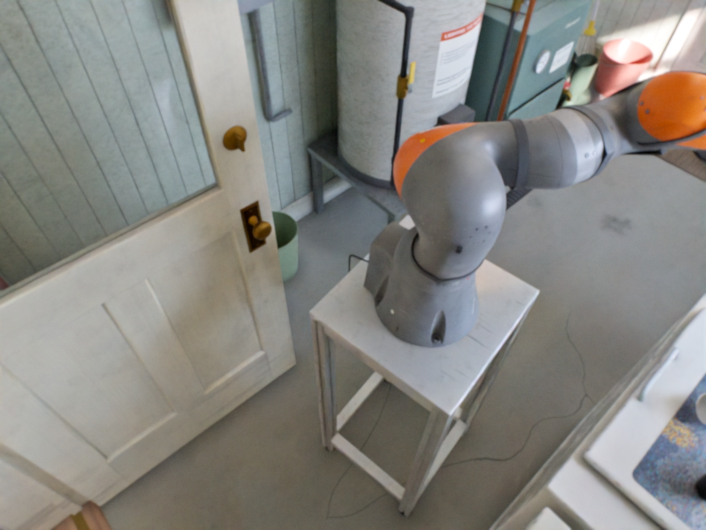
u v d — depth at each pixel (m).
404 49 1.490
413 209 0.891
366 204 2.689
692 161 2.892
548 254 2.486
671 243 2.531
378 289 1.180
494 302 1.205
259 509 1.788
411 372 1.096
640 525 0.930
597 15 3.346
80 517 1.764
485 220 0.845
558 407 2.016
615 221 2.619
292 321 2.253
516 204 2.691
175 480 1.846
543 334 2.216
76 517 1.764
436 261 0.929
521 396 2.043
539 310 2.291
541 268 2.434
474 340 1.144
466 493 1.821
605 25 3.341
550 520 0.935
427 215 0.865
